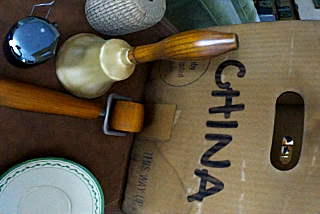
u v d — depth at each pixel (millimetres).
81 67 180
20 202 139
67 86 190
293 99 470
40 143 172
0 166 135
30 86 143
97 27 206
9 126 146
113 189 249
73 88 194
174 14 431
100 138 234
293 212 140
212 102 227
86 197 199
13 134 149
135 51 163
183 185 214
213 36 123
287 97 467
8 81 127
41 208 158
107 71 173
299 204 140
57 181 176
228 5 446
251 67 213
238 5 484
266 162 174
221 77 230
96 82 192
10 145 146
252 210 164
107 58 170
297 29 189
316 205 129
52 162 165
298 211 137
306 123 163
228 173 191
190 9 404
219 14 420
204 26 463
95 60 171
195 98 241
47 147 178
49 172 166
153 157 248
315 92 164
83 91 201
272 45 204
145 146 260
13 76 147
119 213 256
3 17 128
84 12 203
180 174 220
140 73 287
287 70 188
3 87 122
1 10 125
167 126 249
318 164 143
